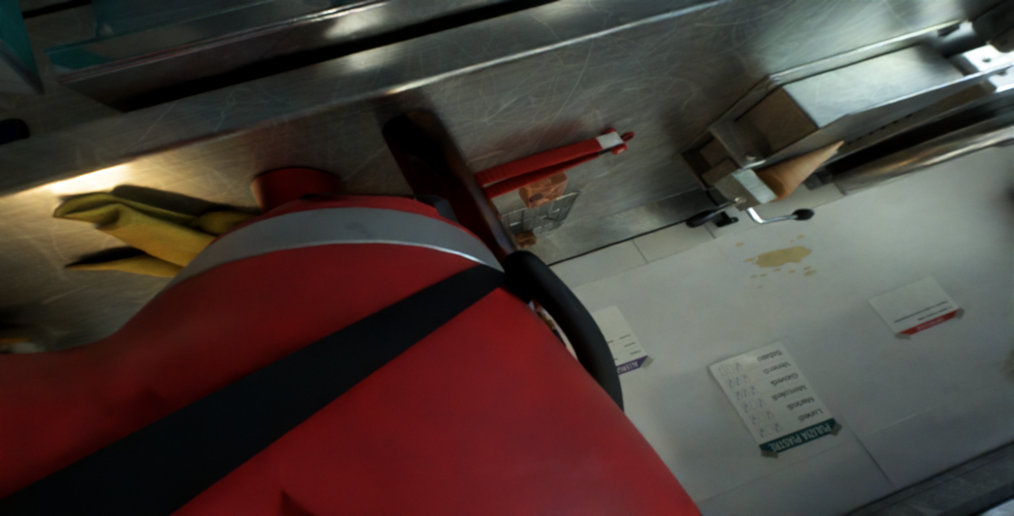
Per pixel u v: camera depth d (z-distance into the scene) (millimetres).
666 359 757
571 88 209
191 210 205
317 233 52
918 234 834
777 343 766
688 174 627
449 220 79
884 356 764
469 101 188
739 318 781
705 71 245
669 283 798
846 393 744
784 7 198
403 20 163
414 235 59
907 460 714
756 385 745
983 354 767
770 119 334
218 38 146
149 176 164
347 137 184
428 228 65
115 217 174
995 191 863
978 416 736
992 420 734
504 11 177
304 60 167
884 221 841
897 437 724
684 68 231
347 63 163
